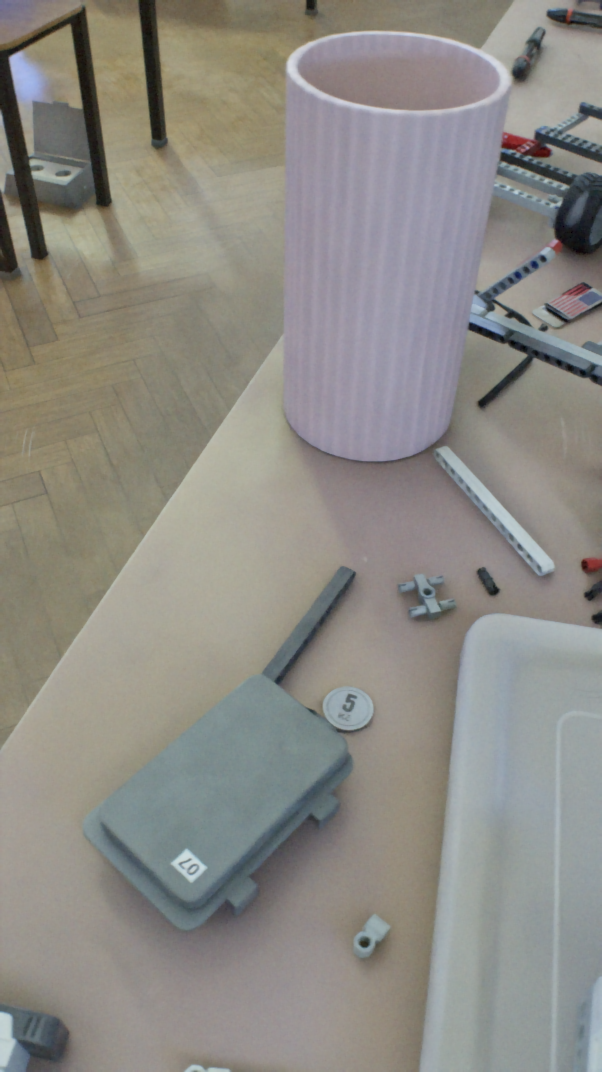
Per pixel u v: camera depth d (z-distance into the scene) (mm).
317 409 505
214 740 369
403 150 382
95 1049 313
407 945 340
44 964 332
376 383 476
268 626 440
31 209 1898
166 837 339
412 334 455
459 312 465
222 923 344
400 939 342
